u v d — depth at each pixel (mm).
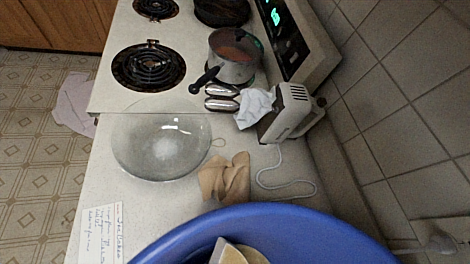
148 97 558
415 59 320
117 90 549
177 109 556
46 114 1402
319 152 534
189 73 638
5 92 1426
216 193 434
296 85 423
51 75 1576
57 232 1074
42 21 1371
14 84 1472
